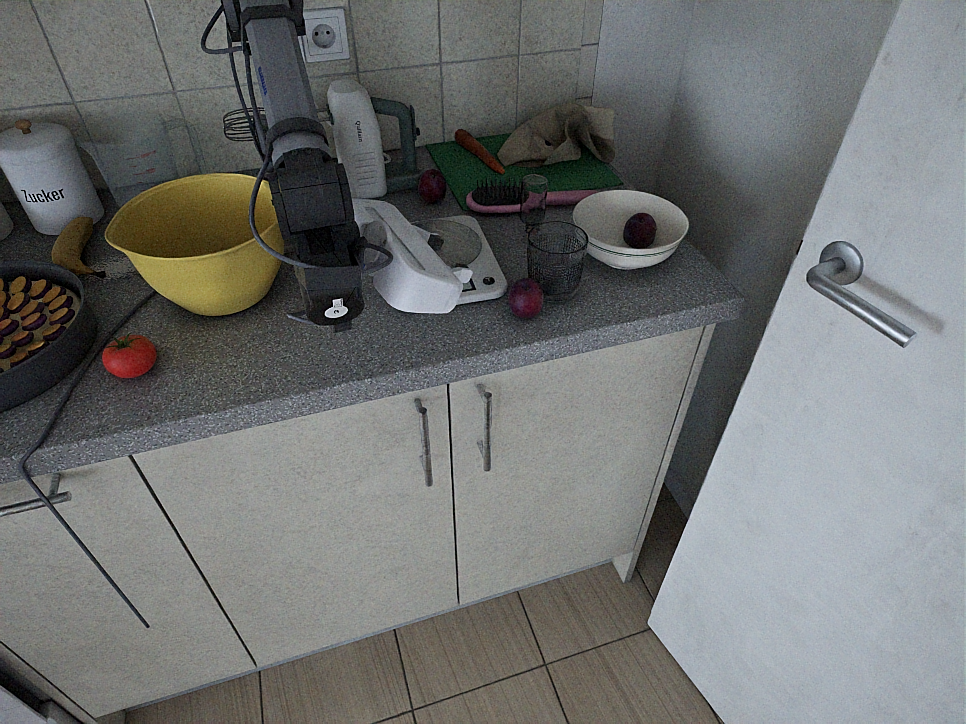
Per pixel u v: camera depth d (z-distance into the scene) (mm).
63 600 946
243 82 1086
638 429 1127
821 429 842
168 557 956
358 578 1163
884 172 656
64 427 730
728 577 1138
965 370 653
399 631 1473
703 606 1244
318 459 917
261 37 629
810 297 786
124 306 891
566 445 1090
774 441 924
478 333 853
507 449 1044
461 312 885
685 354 1025
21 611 933
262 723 1334
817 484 880
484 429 925
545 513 1219
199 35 1020
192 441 819
